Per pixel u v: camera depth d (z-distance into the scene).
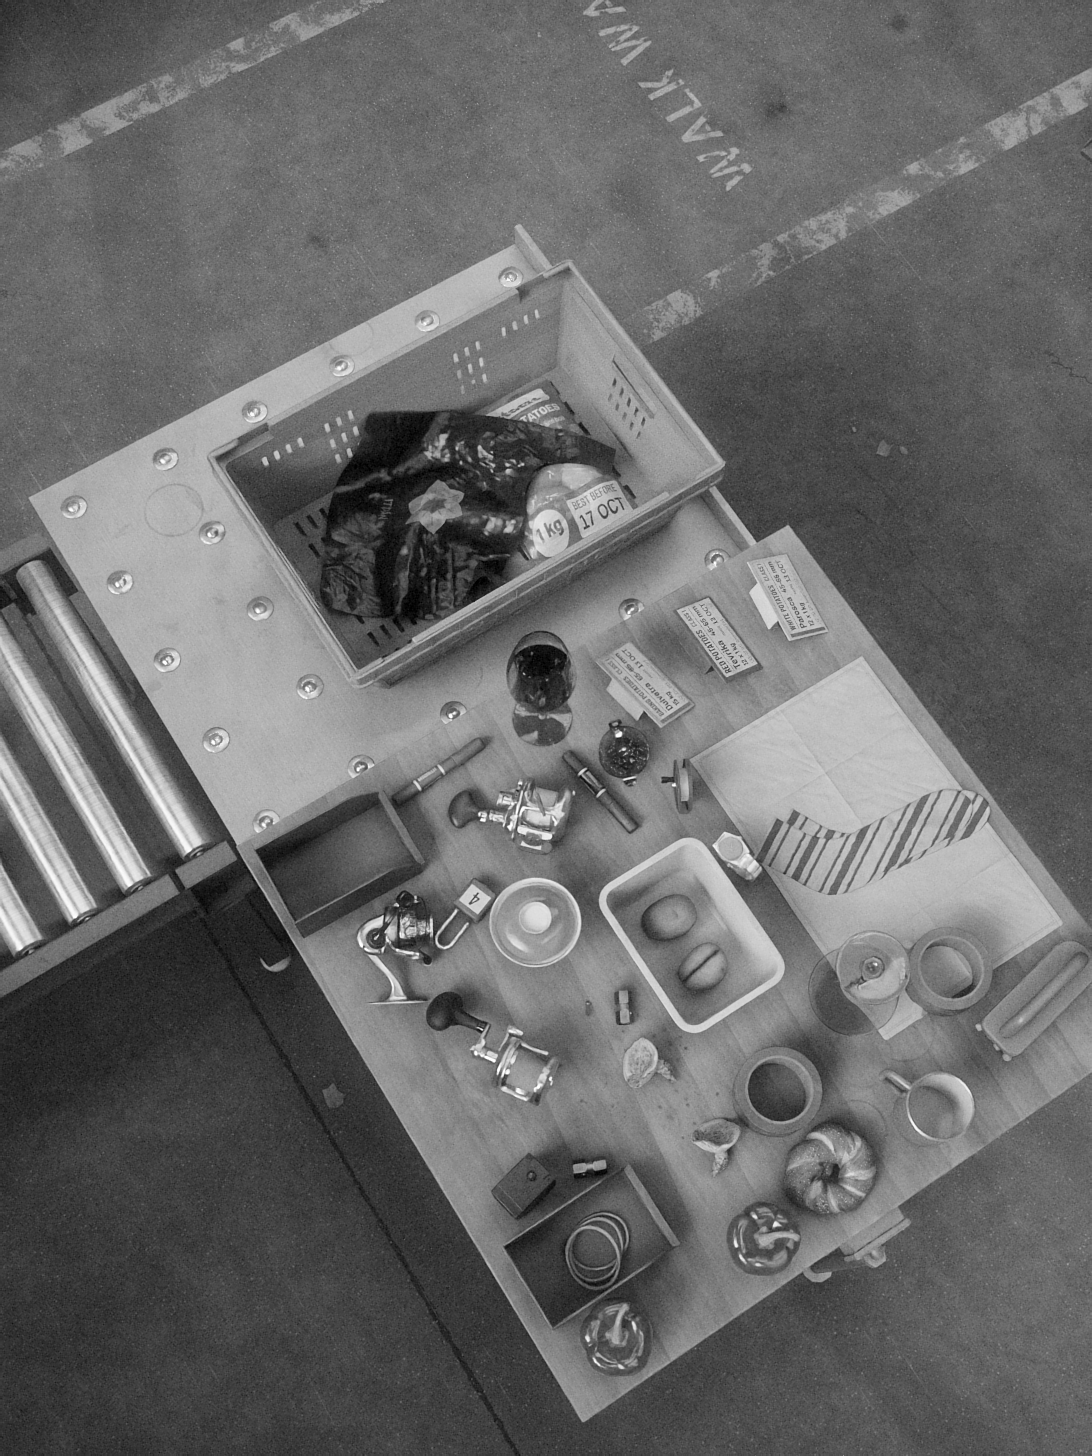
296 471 2.405
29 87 3.452
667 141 3.456
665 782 2.152
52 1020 2.851
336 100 3.464
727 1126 2.021
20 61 3.472
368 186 3.400
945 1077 1.983
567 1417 2.676
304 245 3.351
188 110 3.446
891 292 3.356
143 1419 2.657
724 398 3.269
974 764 3.045
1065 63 3.549
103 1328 2.698
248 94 3.462
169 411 3.224
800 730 2.202
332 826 2.128
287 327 3.290
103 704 2.379
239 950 2.898
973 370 3.305
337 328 3.293
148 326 3.282
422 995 2.079
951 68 3.536
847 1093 2.056
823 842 2.150
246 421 2.534
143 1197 2.764
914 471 3.230
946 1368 2.716
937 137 3.479
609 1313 1.885
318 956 2.090
